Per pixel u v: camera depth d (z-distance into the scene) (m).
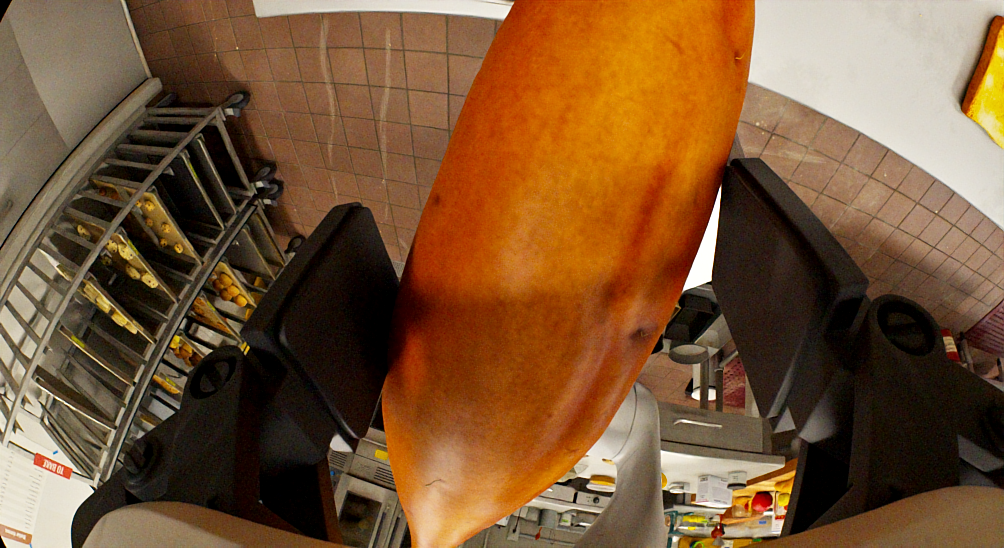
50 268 1.045
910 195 1.071
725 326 1.617
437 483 0.080
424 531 0.096
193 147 1.360
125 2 1.049
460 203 0.066
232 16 1.163
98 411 1.004
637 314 0.066
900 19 0.171
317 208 2.049
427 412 0.074
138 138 1.373
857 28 0.198
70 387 0.970
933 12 0.148
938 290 1.341
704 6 0.051
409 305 0.076
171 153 1.185
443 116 1.435
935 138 0.226
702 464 1.138
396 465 0.089
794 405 0.050
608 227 0.059
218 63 1.357
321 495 0.056
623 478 0.363
